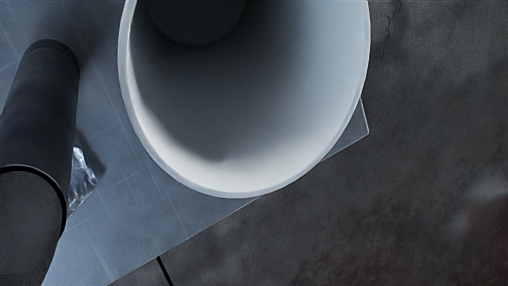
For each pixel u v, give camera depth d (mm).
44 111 188
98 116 272
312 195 1329
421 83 1303
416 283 1523
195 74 242
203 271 1319
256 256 1346
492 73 1349
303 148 189
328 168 1314
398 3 1215
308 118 196
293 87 210
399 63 1268
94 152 278
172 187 296
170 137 184
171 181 295
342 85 185
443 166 1407
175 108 206
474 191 1465
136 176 288
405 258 1480
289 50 221
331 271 1426
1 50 249
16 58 252
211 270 1324
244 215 1296
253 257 1344
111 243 298
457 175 1430
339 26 187
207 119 212
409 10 1229
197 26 264
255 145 200
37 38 252
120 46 153
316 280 1423
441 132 1368
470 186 1455
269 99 217
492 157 1441
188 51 260
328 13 192
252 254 1340
